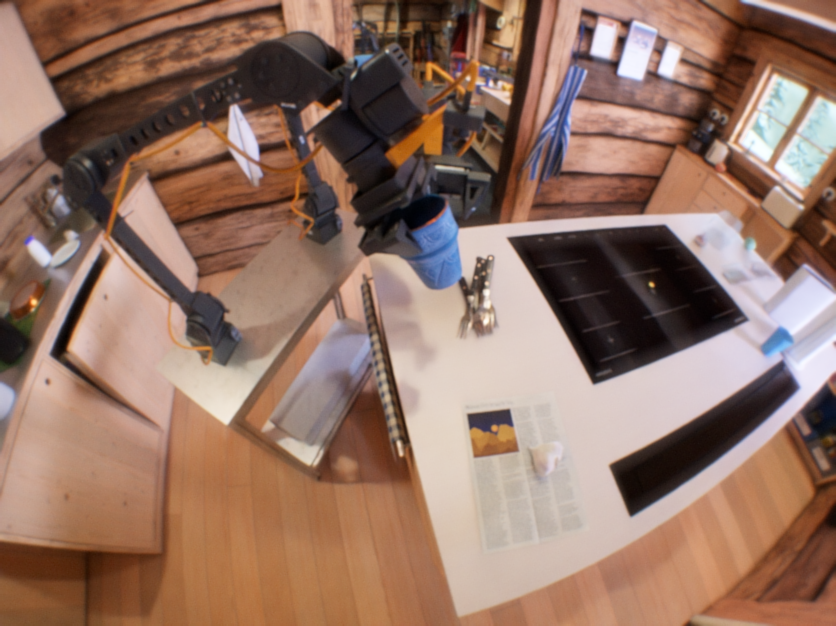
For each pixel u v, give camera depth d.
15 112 0.648
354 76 0.226
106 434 0.914
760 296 0.844
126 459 0.987
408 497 1.297
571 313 0.774
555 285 0.832
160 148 0.286
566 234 0.976
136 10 0.775
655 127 1.903
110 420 0.958
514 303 0.791
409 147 0.283
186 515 1.160
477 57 2.801
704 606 0.851
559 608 0.970
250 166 1.531
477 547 0.463
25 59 0.619
